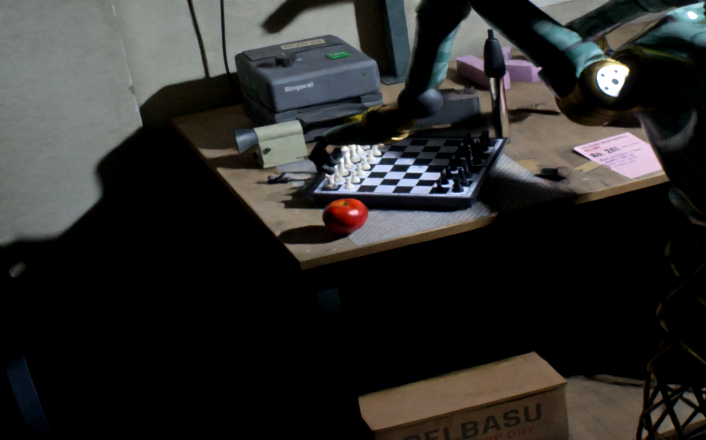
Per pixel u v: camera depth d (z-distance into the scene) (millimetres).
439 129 2371
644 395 1930
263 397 2835
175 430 2761
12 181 2462
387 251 2017
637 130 2263
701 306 2522
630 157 2157
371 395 2331
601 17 2055
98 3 2390
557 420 2333
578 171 2130
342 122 2368
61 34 2390
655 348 1872
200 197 2651
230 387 2858
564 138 2267
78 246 2550
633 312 2769
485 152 2187
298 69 2341
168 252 2613
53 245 2534
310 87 2325
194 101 2602
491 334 2488
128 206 2551
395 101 2531
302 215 2090
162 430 2751
